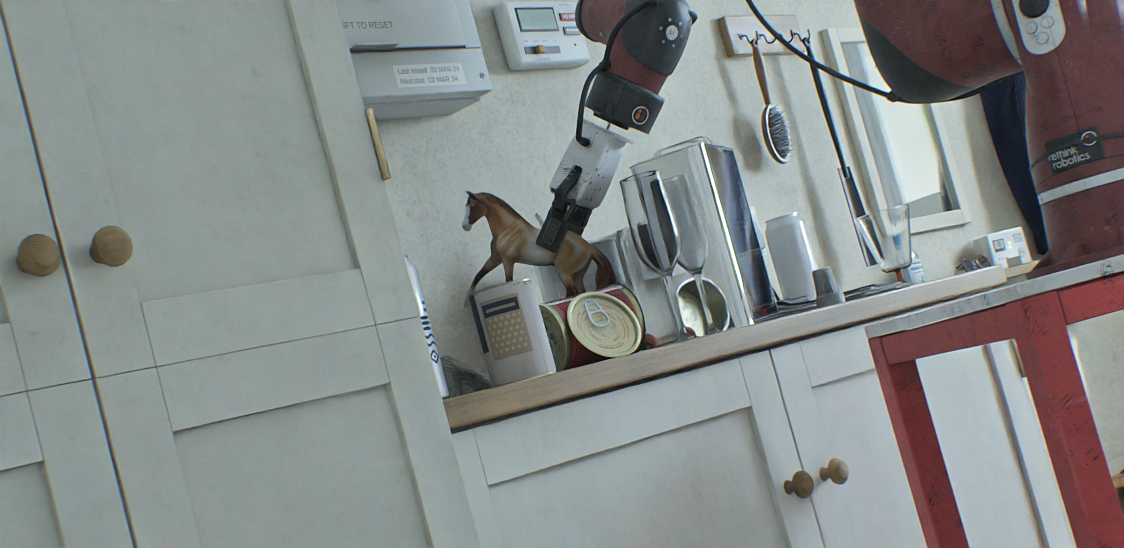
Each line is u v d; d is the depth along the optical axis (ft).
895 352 6.239
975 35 6.242
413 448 4.812
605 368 5.679
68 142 4.269
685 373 6.035
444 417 4.924
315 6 4.969
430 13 6.930
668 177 6.675
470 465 5.205
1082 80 5.826
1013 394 7.595
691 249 6.646
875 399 6.871
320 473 4.593
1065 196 5.903
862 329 6.886
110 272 4.261
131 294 4.287
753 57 8.858
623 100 6.535
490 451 5.279
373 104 6.732
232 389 4.431
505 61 7.676
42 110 4.240
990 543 7.204
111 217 4.303
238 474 4.408
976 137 10.553
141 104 4.484
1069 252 5.793
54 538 4.004
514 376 5.687
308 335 4.650
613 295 6.105
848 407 6.726
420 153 7.159
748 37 8.978
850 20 9.850
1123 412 11.010
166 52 4.583
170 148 4.514
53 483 4.010
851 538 6.481
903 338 6.130
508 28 7.626
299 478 4.541
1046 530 7.502
